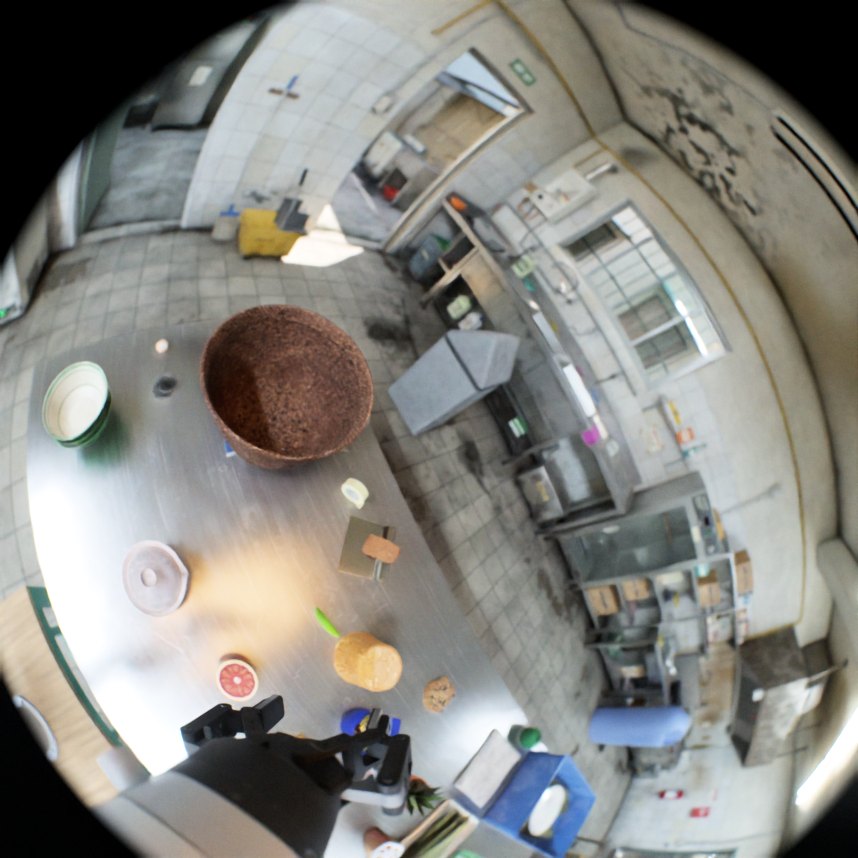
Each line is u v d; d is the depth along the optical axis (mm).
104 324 599
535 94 919
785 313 1133
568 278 2202
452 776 472
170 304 917
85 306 475
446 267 2306
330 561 522
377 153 2709
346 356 547
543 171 1867
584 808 555
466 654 657
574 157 1629
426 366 1625
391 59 471
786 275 874
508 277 2374
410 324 2318
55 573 125
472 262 2083
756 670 1443
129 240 628
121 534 253
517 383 2881
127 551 254
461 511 1997
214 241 1144
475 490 2173
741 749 1477
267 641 381
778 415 1441
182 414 384
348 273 1986
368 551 568
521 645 1946
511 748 607
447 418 1992
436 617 642
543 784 496
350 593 526
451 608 681
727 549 1745
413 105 2339
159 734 161
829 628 1082
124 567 220
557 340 2327
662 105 563
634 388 2213
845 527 977
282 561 456
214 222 1101
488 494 2265
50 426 131
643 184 1427
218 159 659
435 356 1565
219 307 1151
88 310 498
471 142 2396
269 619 400
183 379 394
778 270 936
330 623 466
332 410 600
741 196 759
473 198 2113
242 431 467
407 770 108
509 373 1685
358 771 109
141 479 303
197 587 331
